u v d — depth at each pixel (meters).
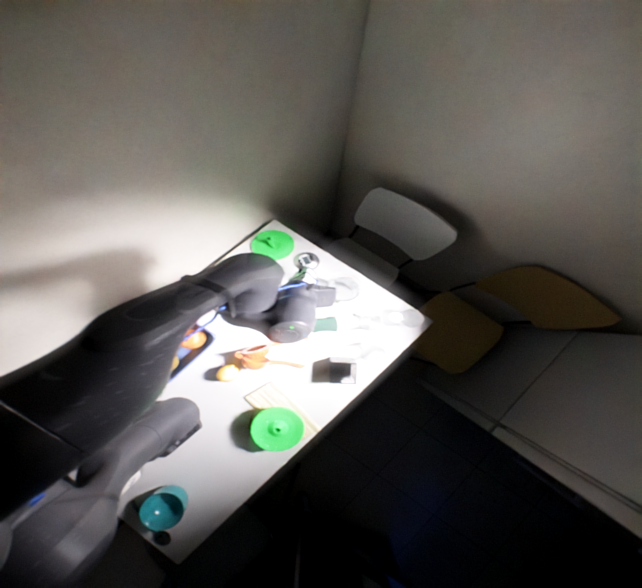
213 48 0.292
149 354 0.178
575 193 0.462
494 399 0.831
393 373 1.364
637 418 0.523
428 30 0.377
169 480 0.601
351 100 0.566
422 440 1.301
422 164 0.615
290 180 0.669
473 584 1.181
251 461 0.614
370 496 1.242
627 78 0.305
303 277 0.490
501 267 0.800
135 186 0.366
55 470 0.135
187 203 0.470
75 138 0.270
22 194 0.278
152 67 0.267
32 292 0.392
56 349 0.166
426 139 0.546
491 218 0.639
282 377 0.656
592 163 0.405
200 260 0.683
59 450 0.134
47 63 0.214
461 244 0.817
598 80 0.321
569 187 0.459
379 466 1.270
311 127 0.544
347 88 0.521
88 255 0.409
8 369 0.500
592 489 0.482
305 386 0.654
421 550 1.202
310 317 0.340
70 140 0.269
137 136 0.312
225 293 0.239
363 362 0.670
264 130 0.455
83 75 0.236
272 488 1.235
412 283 1.432
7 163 0.249
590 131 0.371
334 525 1.212
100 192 0.338
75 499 0.320
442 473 1.272
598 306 0.659
